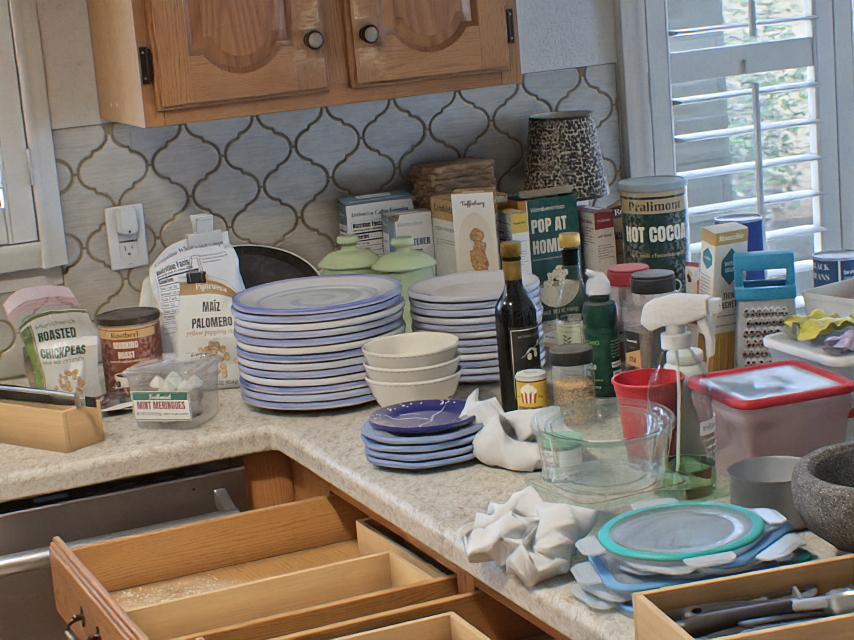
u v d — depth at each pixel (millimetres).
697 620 1778
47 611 2756
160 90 3026
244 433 2829
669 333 2288
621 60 3700
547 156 3518
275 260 3468
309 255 3508
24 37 3200
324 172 3496
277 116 3439
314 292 3012
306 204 3492
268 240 3470
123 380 3080
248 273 3442
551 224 3395
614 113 3726
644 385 2496
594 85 3698
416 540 2461
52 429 2790
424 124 3563
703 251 2719
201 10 3027
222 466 2849
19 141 3222
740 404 2274
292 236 3488
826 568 1878
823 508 1976
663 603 1837
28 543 2728
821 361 2412
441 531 2290
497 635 2310
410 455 2508
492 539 2106
